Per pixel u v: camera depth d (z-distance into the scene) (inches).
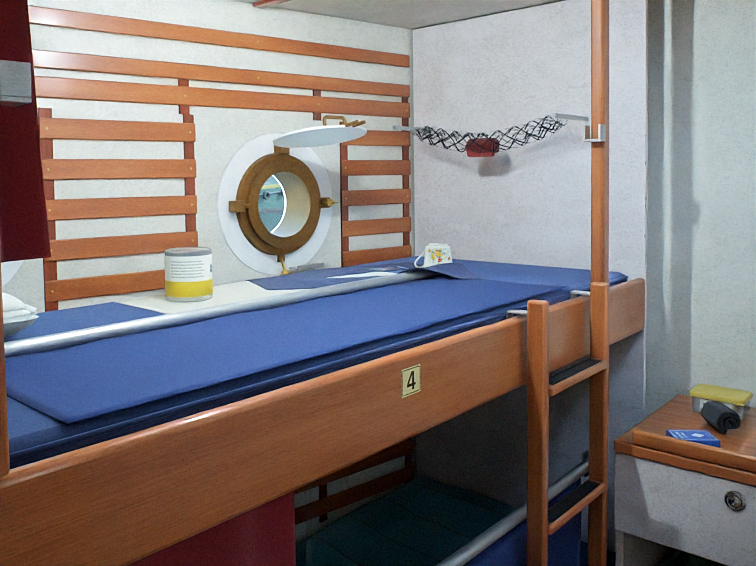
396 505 84.49
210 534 37.07
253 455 35.02
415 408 44.75
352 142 88.06
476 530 79.58
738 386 71.65
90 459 28.68
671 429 65.10
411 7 81.89
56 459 27.95
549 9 80.14
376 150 90.99
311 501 85.91
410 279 69.21
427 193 93.07
